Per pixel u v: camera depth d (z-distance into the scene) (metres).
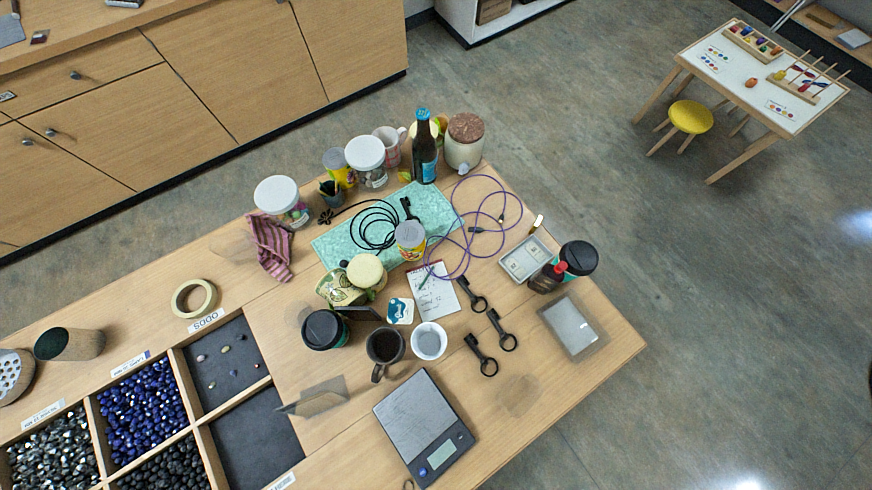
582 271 0.708
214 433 0.737
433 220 0.898
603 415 1.514
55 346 0.731
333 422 0.713
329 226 0.895
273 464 0.715
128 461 0.698
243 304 0.812
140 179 1.775
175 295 0.796
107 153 1.578
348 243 0.871
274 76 1.742
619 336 0.784
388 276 0.840
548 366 0.758
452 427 0.687
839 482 1.416
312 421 0.713
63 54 1.222
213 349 0.807
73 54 1.238
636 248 1.835
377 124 2.175
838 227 1.888
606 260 1.808
